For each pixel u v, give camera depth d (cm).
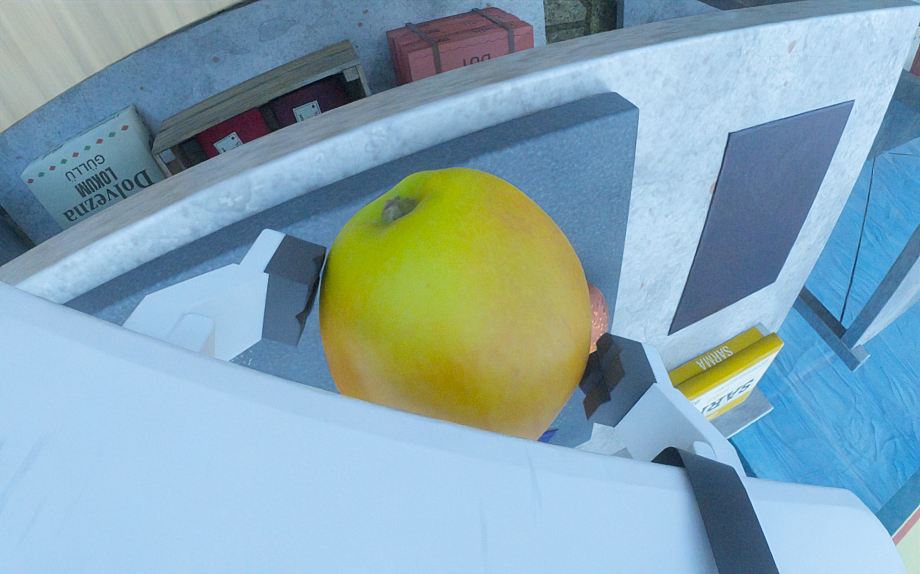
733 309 50.3
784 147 32.6
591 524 5.8
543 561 5.2
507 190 10.1
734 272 43.6
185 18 24.9
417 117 21.1
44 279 18.5
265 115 78.9
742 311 51.9
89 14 22.0
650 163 28.7
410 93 22.0
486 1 79.4
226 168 20.5
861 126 35.2
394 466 5.6
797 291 56.0
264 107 77.8
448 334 8.7
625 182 25.6
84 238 19.3
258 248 9.2
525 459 6.4
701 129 28.1
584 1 103.8
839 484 83.7
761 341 55.1
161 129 68.6
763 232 40.5
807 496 7.8
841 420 91.1
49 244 19.8
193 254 19.9
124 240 19.2
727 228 37.4
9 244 68.7
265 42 70.7
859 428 88.3
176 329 6.8
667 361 52.5
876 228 124.5
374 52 79.3
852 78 30.0
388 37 76.2
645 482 6.8
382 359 8.9
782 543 6.5
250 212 21.1
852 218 129.0
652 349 11.6
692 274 40.3
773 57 25.7
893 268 57.2
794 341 106.6
